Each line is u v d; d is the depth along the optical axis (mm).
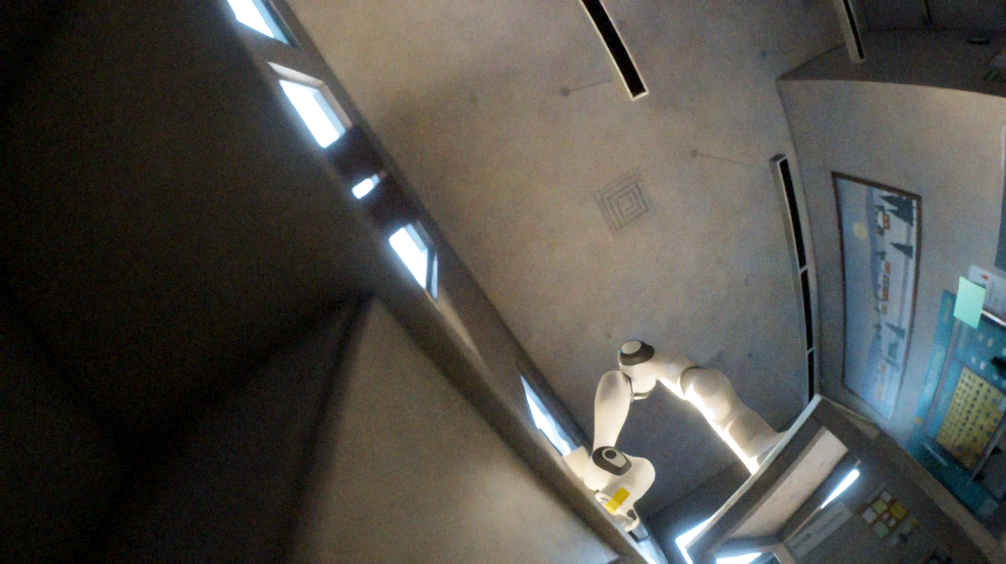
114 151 220
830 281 5038
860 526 4293
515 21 3342
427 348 347
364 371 224
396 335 302
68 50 166
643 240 4514
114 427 317
